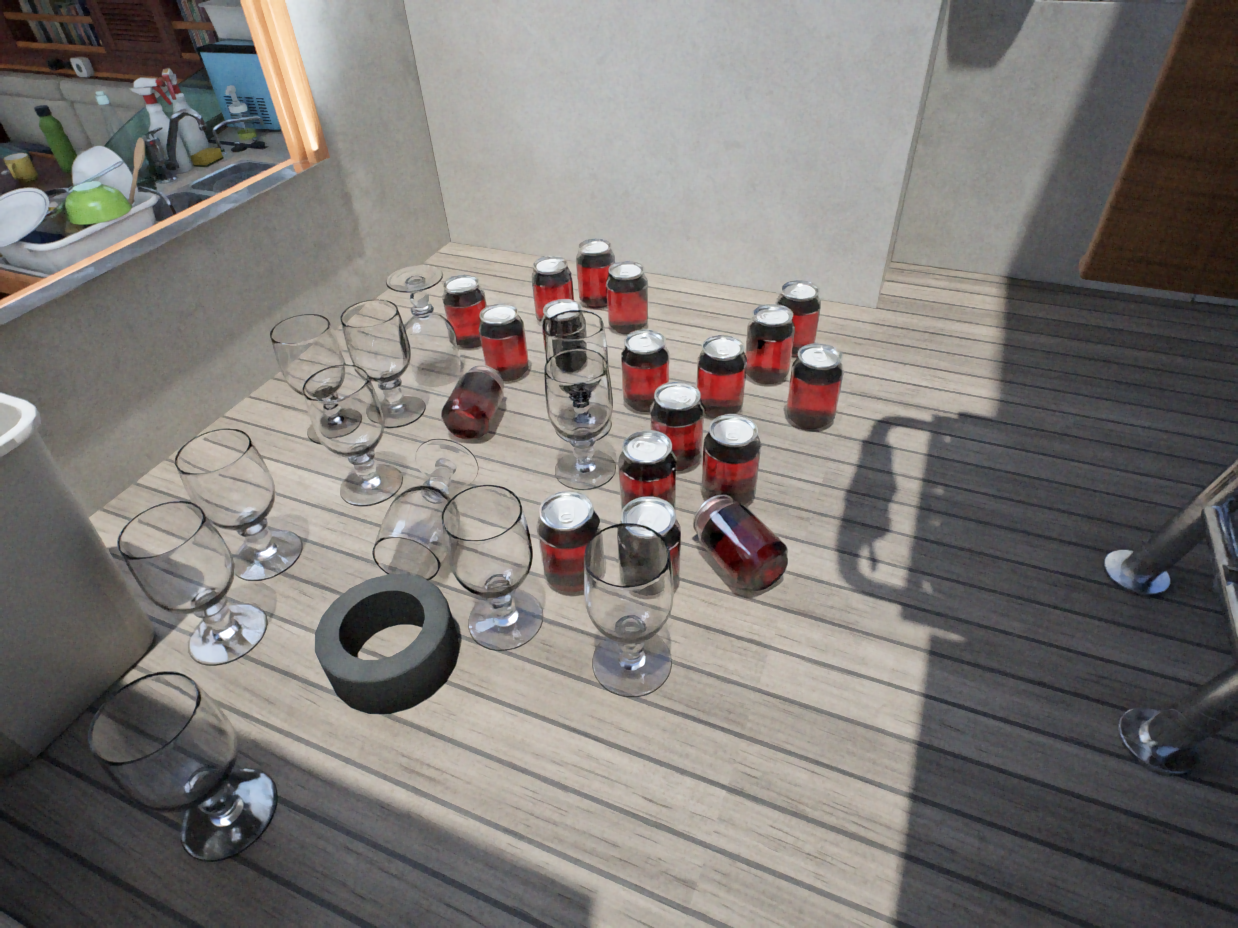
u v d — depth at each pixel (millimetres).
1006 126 1125
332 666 662
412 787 632
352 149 1164
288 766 651
